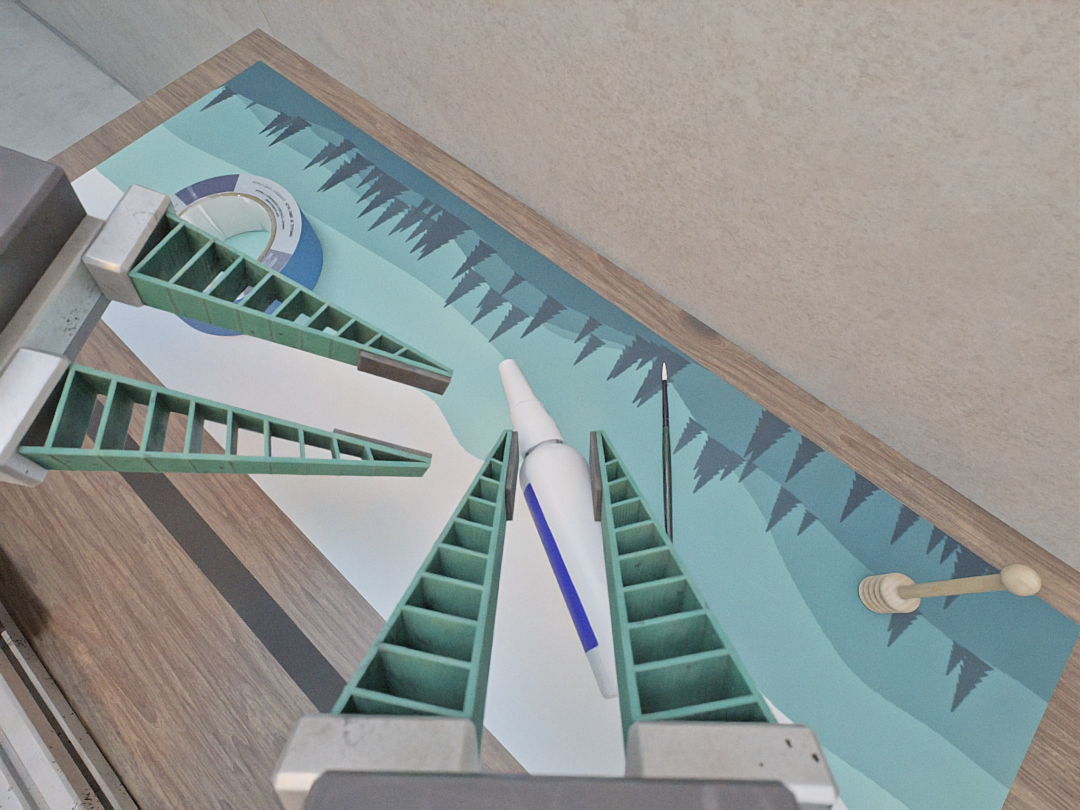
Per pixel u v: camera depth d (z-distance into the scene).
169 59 1.085
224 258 0.179
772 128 0.323
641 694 0.108
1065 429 0.339
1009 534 0.322
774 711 0.288
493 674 0.299
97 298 0.169
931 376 0.380
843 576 0.314
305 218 0.400
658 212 0.445
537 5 0.374
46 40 1.742
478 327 0.388
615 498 0.160
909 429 0.434
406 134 0.472
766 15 0.280
